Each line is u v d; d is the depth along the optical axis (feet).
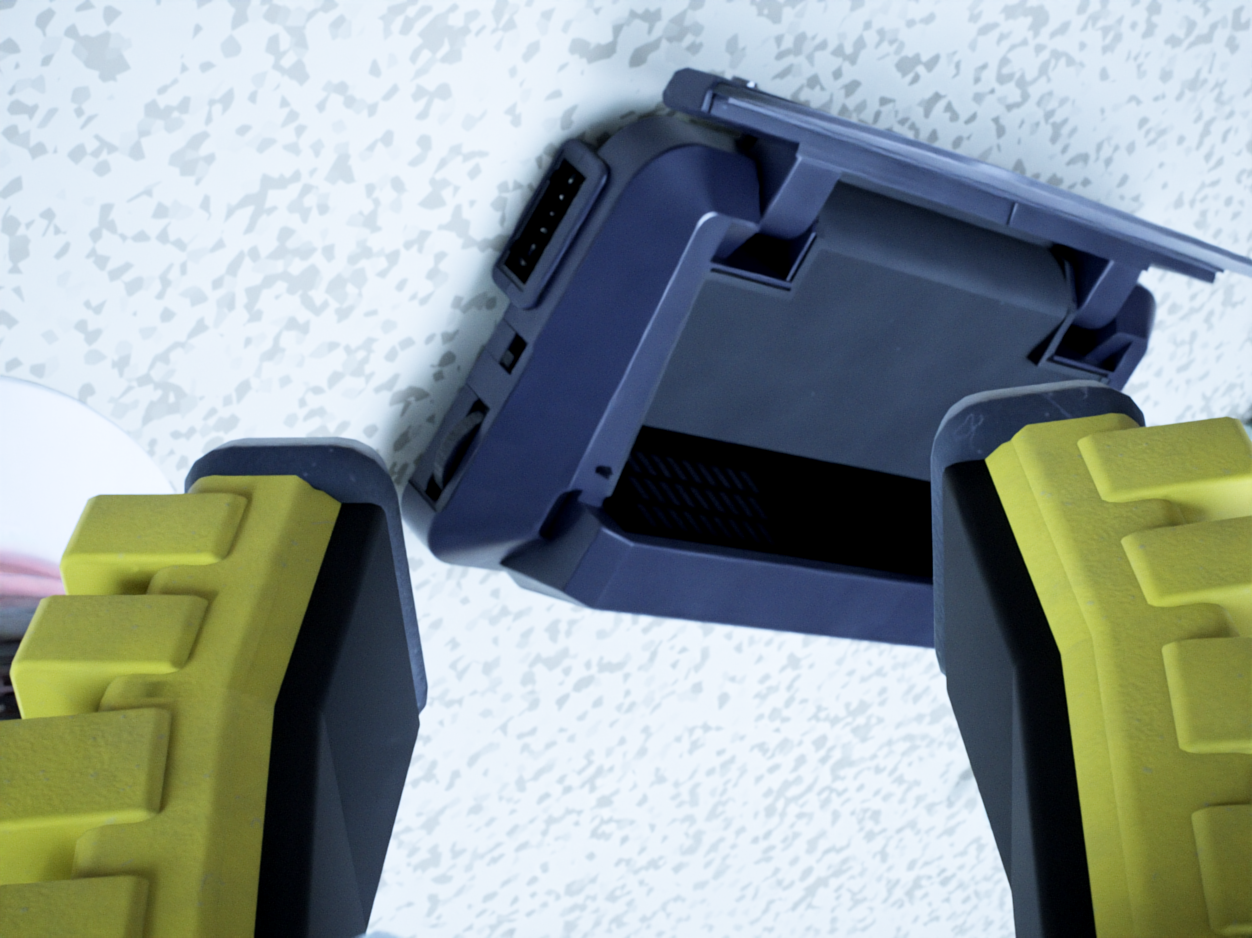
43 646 0.511
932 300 1.257
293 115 1.049
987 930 1.827
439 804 1.375
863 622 1.316
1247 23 1.376
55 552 1.041
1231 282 1.514
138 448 1.097
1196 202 1.446
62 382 1.061
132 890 0.451
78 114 0.988
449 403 1.200
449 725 1.340
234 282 1.083
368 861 0.536
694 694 1.448
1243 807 0.444
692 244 1.128
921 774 1.642
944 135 1.287
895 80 1.243
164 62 0.997
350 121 1.067
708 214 1.125
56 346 1.048
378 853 0.545
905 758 1.619
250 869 0.462
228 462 0.560
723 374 1.227
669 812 1.504
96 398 1.077
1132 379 1.514
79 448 1.061
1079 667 0.487
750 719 1.494
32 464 1.039
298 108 1.048
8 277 1.014
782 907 1.642
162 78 1.001
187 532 0.539
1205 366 1.552
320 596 0.529
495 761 1.380
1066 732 0.475
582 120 1.142
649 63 1.144
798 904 1.651
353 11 1.035
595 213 1.126
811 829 1.605
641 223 1.123
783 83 1.200
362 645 0.534
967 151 1.305
